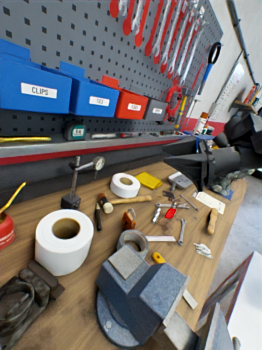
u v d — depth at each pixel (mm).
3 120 466
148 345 407
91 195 805
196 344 353
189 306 508
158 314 311
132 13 585
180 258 646
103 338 393
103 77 621
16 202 631
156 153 1400
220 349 306
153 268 420
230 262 1931
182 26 800
